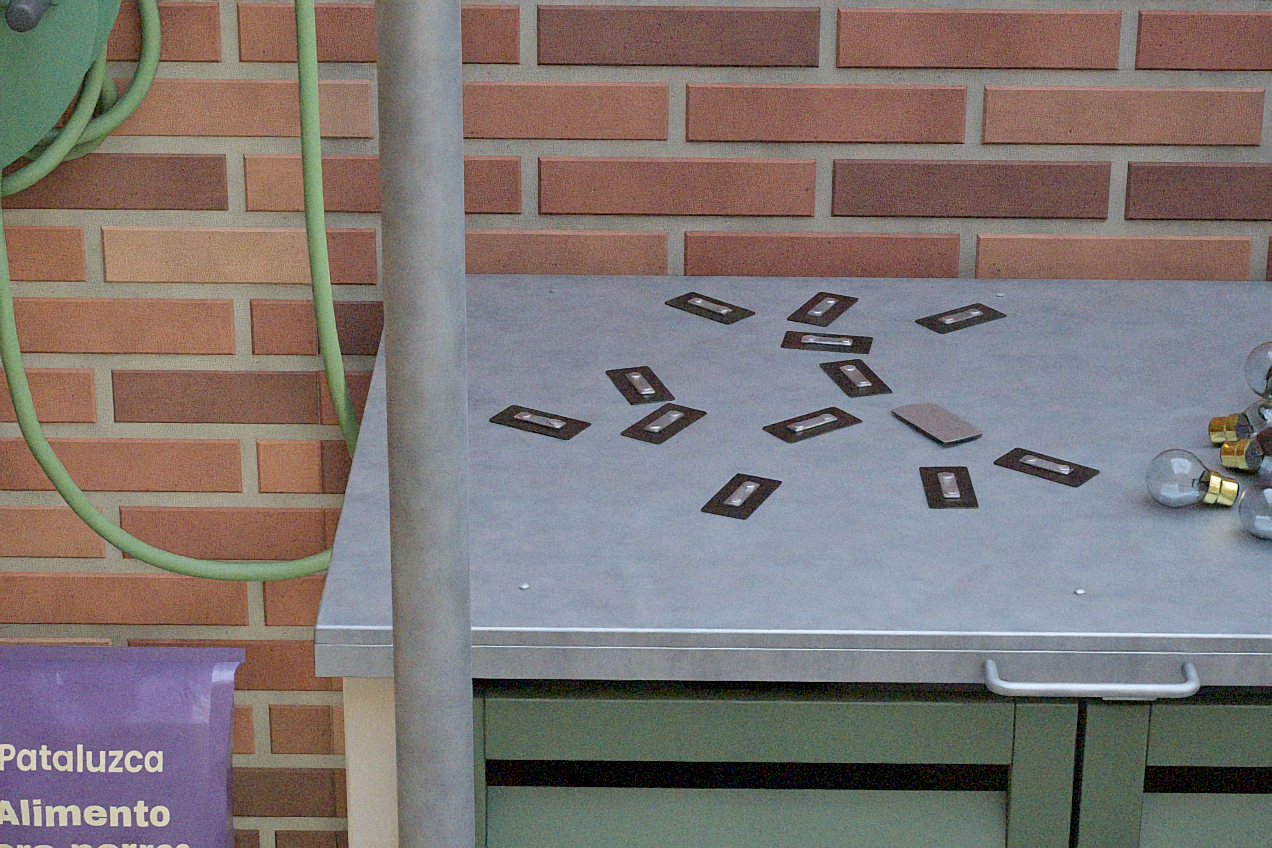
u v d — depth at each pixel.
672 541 2.333
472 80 2.793
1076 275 2.858
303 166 2.756
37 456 2.808
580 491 2.414
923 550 2.321
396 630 1.888
